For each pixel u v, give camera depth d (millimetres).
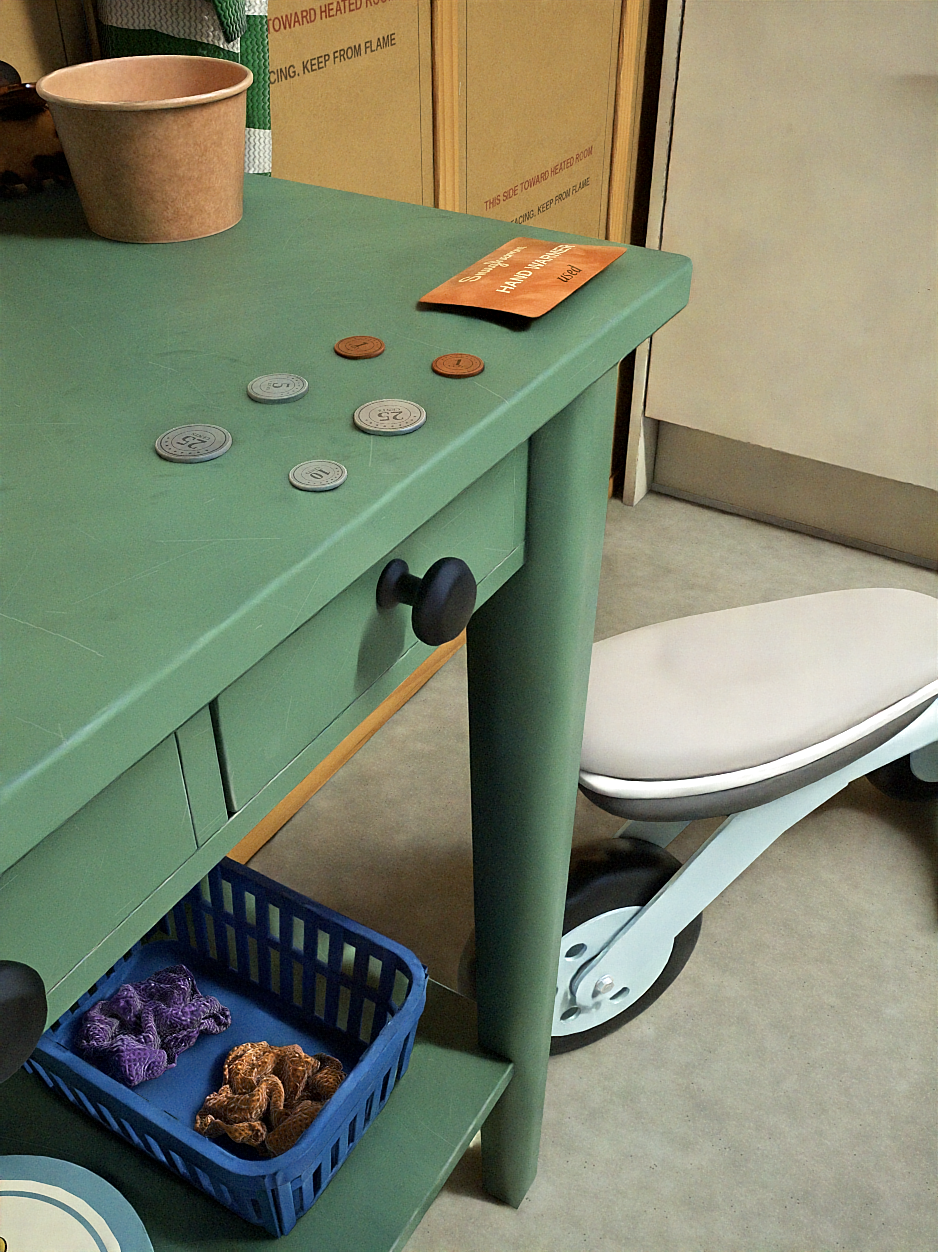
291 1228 719
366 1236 729
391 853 1248
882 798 1309
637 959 985
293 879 1220
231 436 390
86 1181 677
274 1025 845
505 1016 800
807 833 1268
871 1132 995
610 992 996
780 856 1242
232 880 824
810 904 1191
